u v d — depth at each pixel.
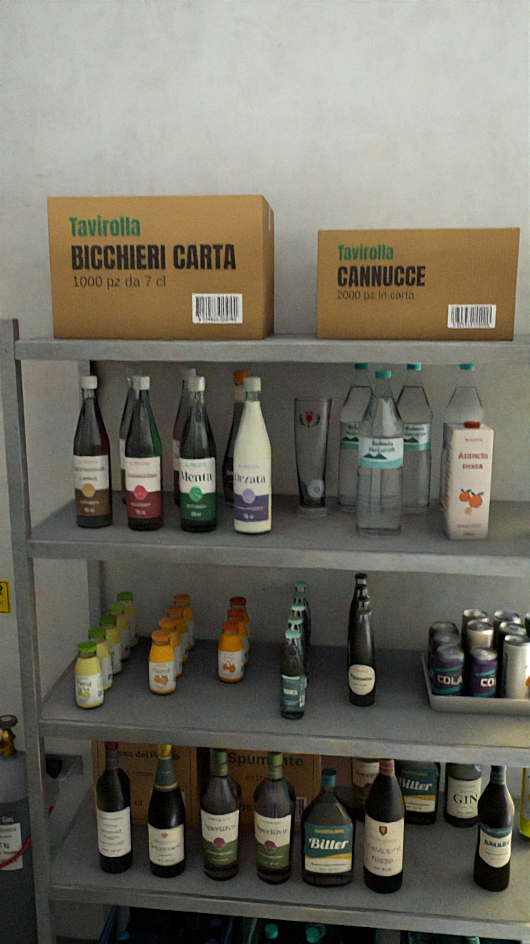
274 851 1.711
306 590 2.014
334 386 1.903
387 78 1.754
